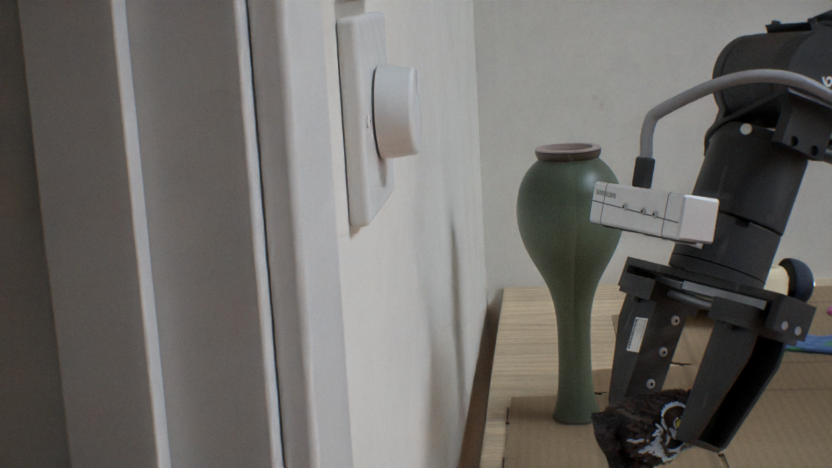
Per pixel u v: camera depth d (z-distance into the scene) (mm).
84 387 343
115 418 344
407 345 668
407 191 693
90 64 325
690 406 689
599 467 880
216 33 330
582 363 962
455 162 1043
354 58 478
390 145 510
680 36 1350
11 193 345
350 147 485
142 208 338
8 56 337
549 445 927
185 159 337
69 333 340
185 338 348
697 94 694
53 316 340
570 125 1382
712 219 665
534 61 1372
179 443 354
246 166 336
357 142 484
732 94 733
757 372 683
